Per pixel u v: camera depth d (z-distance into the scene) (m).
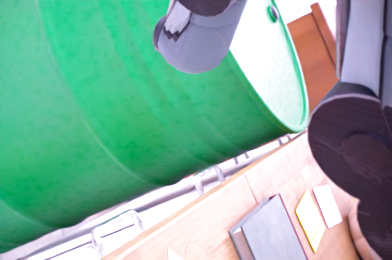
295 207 1.251
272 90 1.505
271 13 1.750
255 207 1.073
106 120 1.434
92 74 1.403
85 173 1.523
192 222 0.860
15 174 1.535
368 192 0.097
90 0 1.396
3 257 2.000
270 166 1.216
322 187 1.459
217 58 0.163
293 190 1.280
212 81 1.358
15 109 1.472
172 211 1.214
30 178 1.538
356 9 0.085
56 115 1.451
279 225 1.068
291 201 1.244
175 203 1.383
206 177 1.874
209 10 0.148
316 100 2.423
